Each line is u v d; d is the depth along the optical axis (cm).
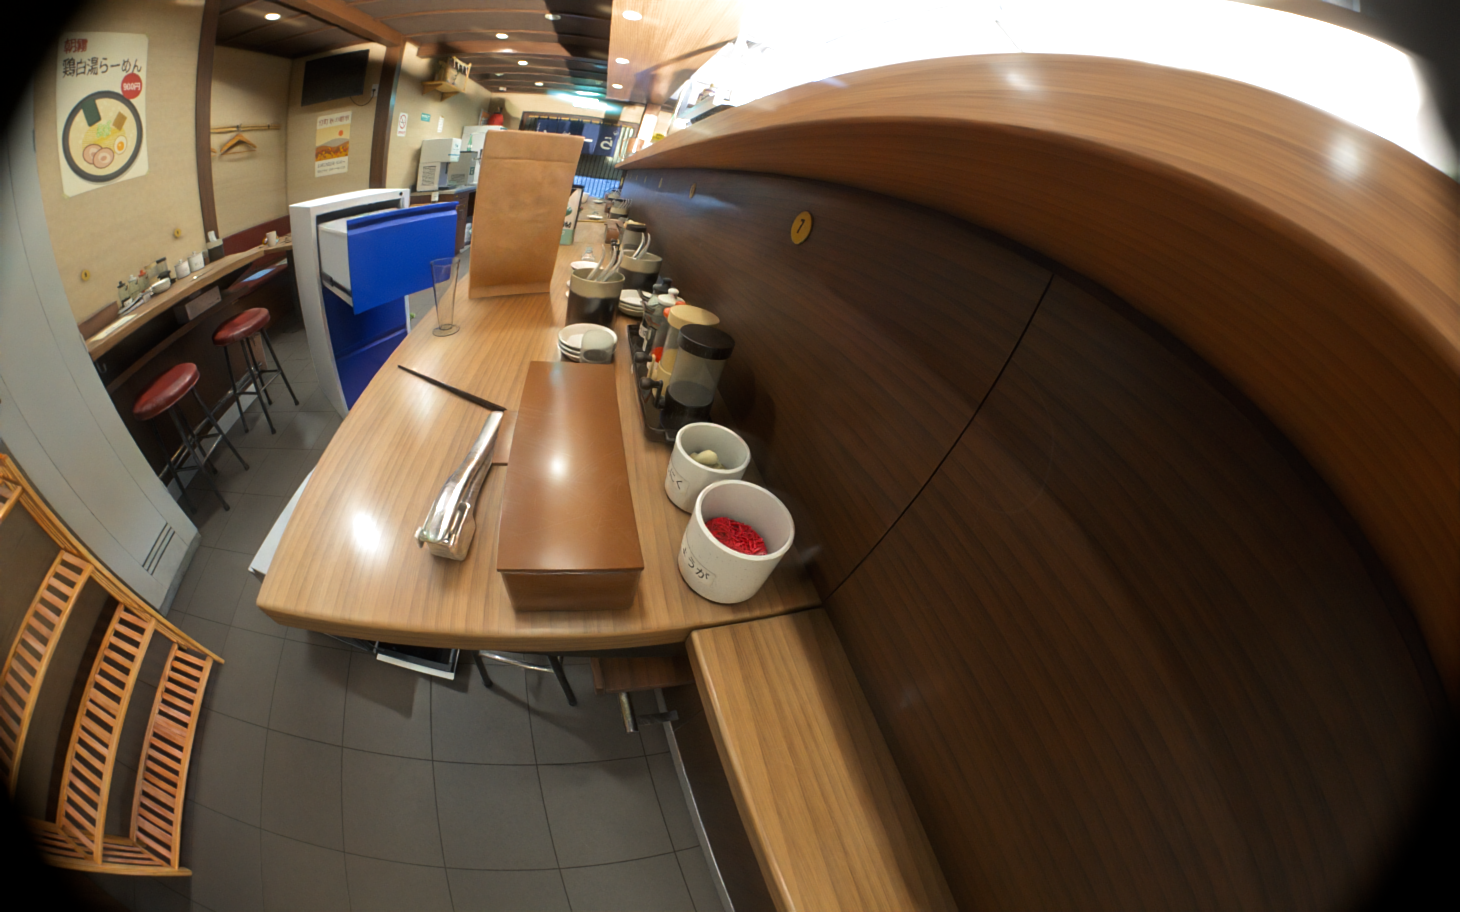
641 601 28.4
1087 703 10.3
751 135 21.1
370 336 111.2
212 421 51.0
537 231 56.5
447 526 22.9
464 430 35.2
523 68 226.1
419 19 76.0
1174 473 8.4
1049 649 13.5
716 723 22.8
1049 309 14.3
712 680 24.9
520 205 50.5
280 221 123.8
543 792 61.3
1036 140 5.0
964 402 20.5
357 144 135.4
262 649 42.7
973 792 14.6
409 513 25.6
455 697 70.7
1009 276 16.4
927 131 8.6
